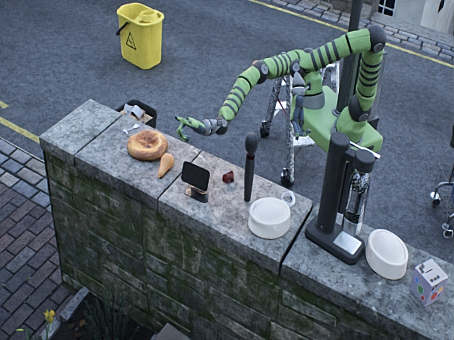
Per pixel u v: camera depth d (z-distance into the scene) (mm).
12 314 3219
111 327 3087
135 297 3038
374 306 2161
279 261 2326
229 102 2601
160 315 2987
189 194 2579
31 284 3390
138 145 2803
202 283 2677
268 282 2433
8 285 3370
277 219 2385
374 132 2886
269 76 2813
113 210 2804
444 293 2230
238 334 2694
